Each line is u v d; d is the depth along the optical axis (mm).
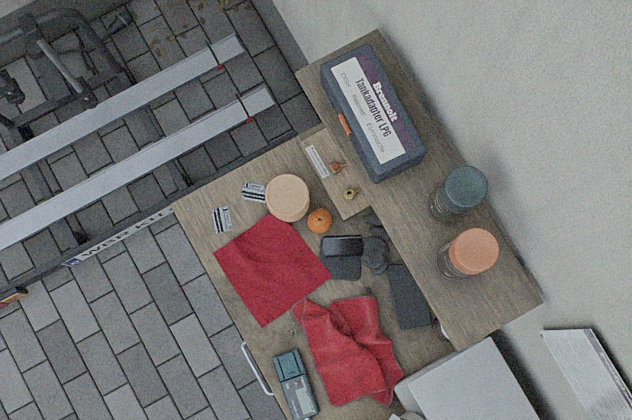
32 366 2747
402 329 1907
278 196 1870
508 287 1407
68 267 2798
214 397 2728
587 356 1320
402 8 1317
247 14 2935
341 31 1824
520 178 1214
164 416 2718
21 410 2722
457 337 1394
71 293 2781
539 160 1103
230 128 2715
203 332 2762
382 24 1478
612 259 1045
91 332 2761
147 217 2676
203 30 2933
